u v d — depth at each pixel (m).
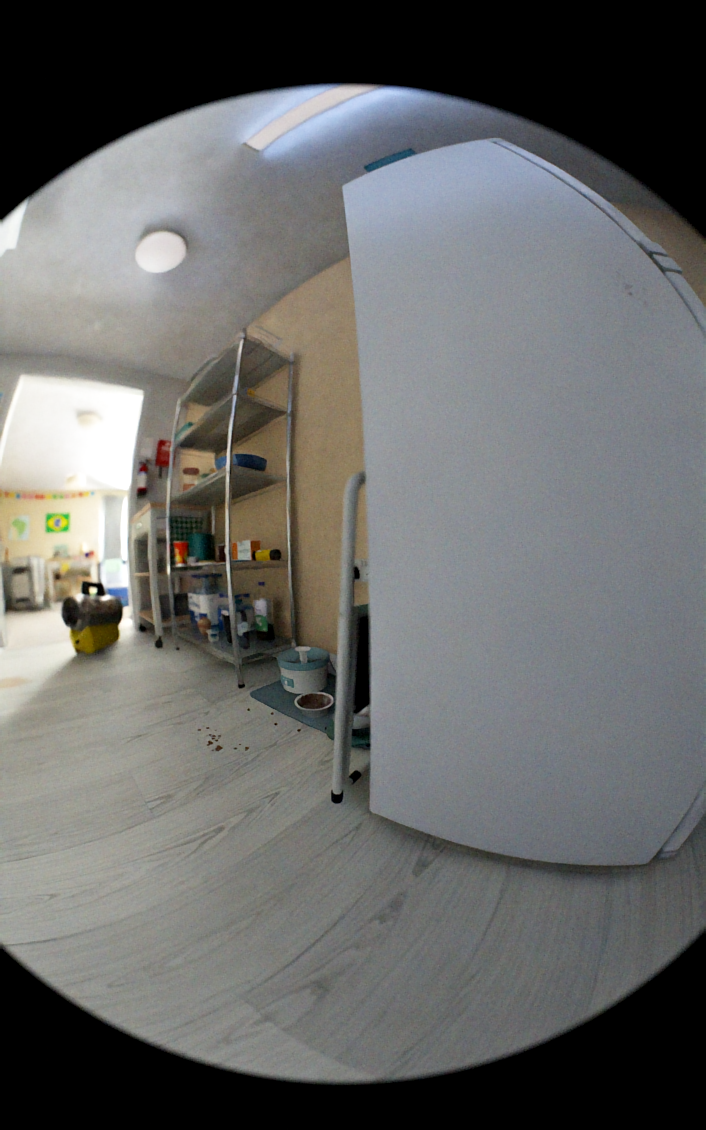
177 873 0.243
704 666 0.122
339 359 1.028
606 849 0.160
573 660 0.230
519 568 0.264
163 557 2.073
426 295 0.266
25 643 1.222
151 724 0.699
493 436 0.262
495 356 0.238
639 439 0.158
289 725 0.784
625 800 0.164
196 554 1.480
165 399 1.876
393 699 0.372
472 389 0.265
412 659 0.350
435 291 0.256
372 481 0.363
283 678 1.005
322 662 1.006
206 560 1.515
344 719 0.442
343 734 0.446
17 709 0.511
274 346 1.185
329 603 1.177
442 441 0.299
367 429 0.358
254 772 0.559
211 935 0.146
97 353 1.167
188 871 0.255
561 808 0.221
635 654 0.185
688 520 0.135
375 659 0.384
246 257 0.817
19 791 0.225
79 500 4.055
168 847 0.293
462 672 0.310
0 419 0.718
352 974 0.110
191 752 0.602
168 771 0.508
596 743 0.206
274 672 1.215
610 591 0.203
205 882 0.242
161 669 1.168
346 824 0.411
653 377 0.122
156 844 0.290
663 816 0.115
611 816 0.171
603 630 0.209
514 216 0.121
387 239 0.268
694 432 0.107
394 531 0.351
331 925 0.195
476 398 0.264
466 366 0.262
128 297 0.801
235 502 1.517
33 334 0.570
